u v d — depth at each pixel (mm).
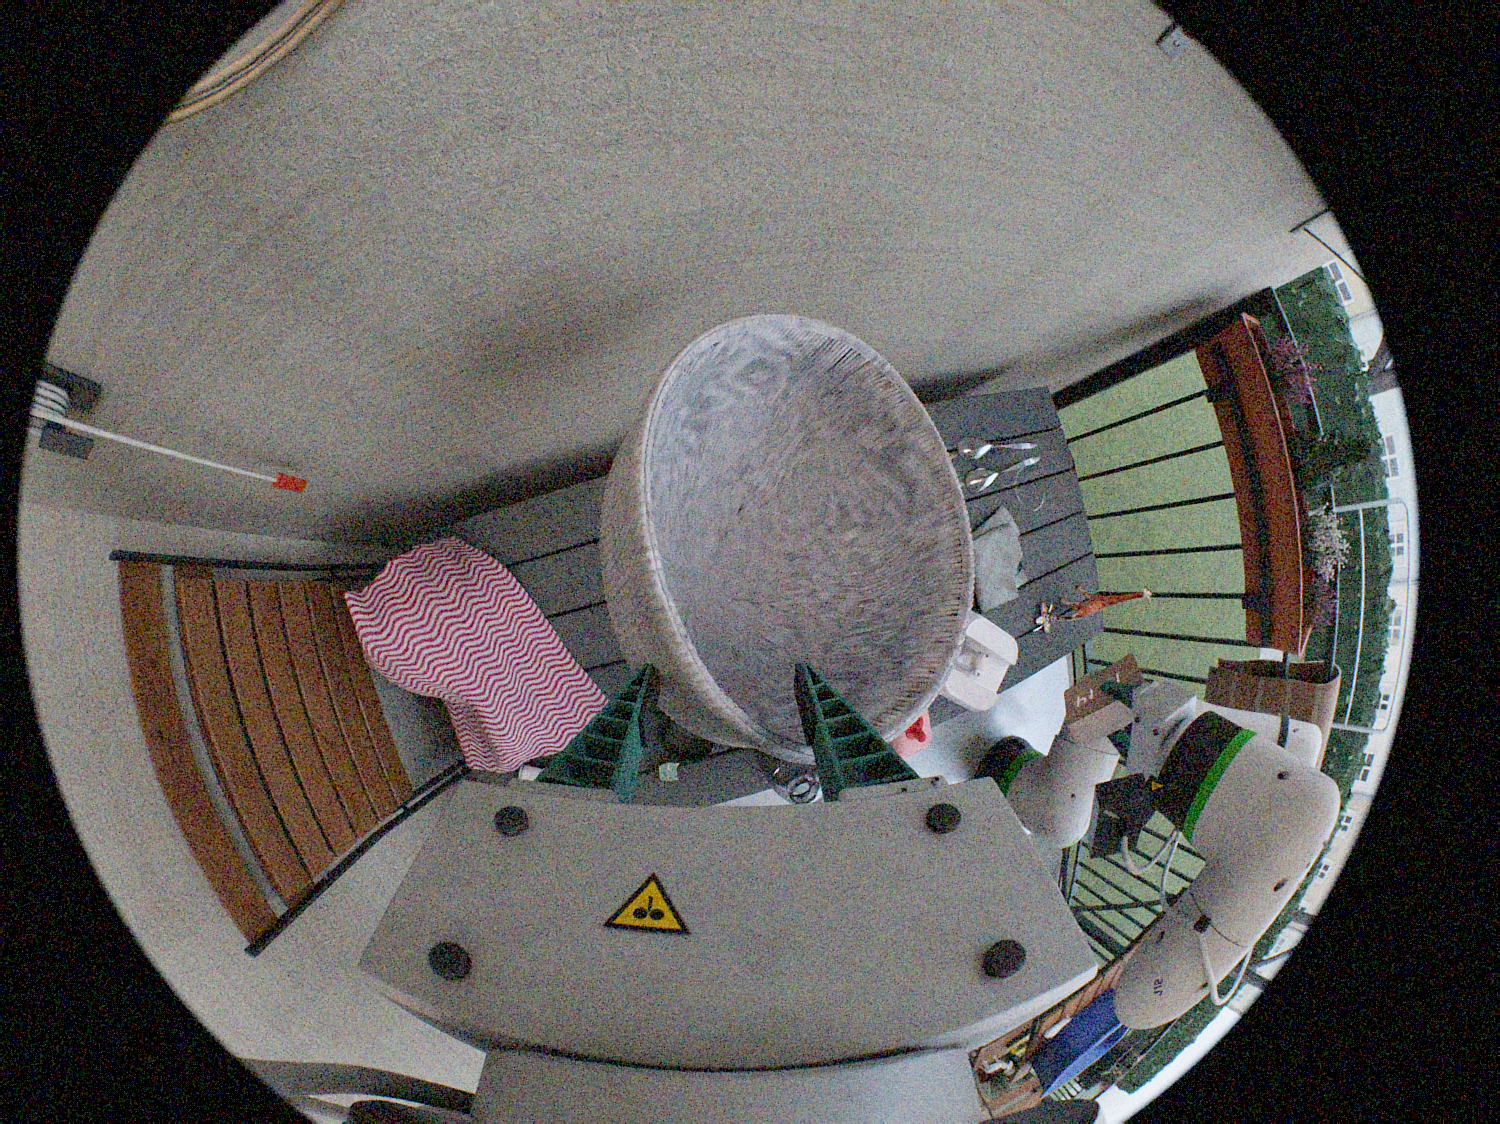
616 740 110
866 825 61
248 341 139
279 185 70
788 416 281
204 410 152
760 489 303
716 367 209
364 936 298
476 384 333
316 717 388
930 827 58
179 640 214
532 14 60
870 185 206
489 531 538
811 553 300
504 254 200
